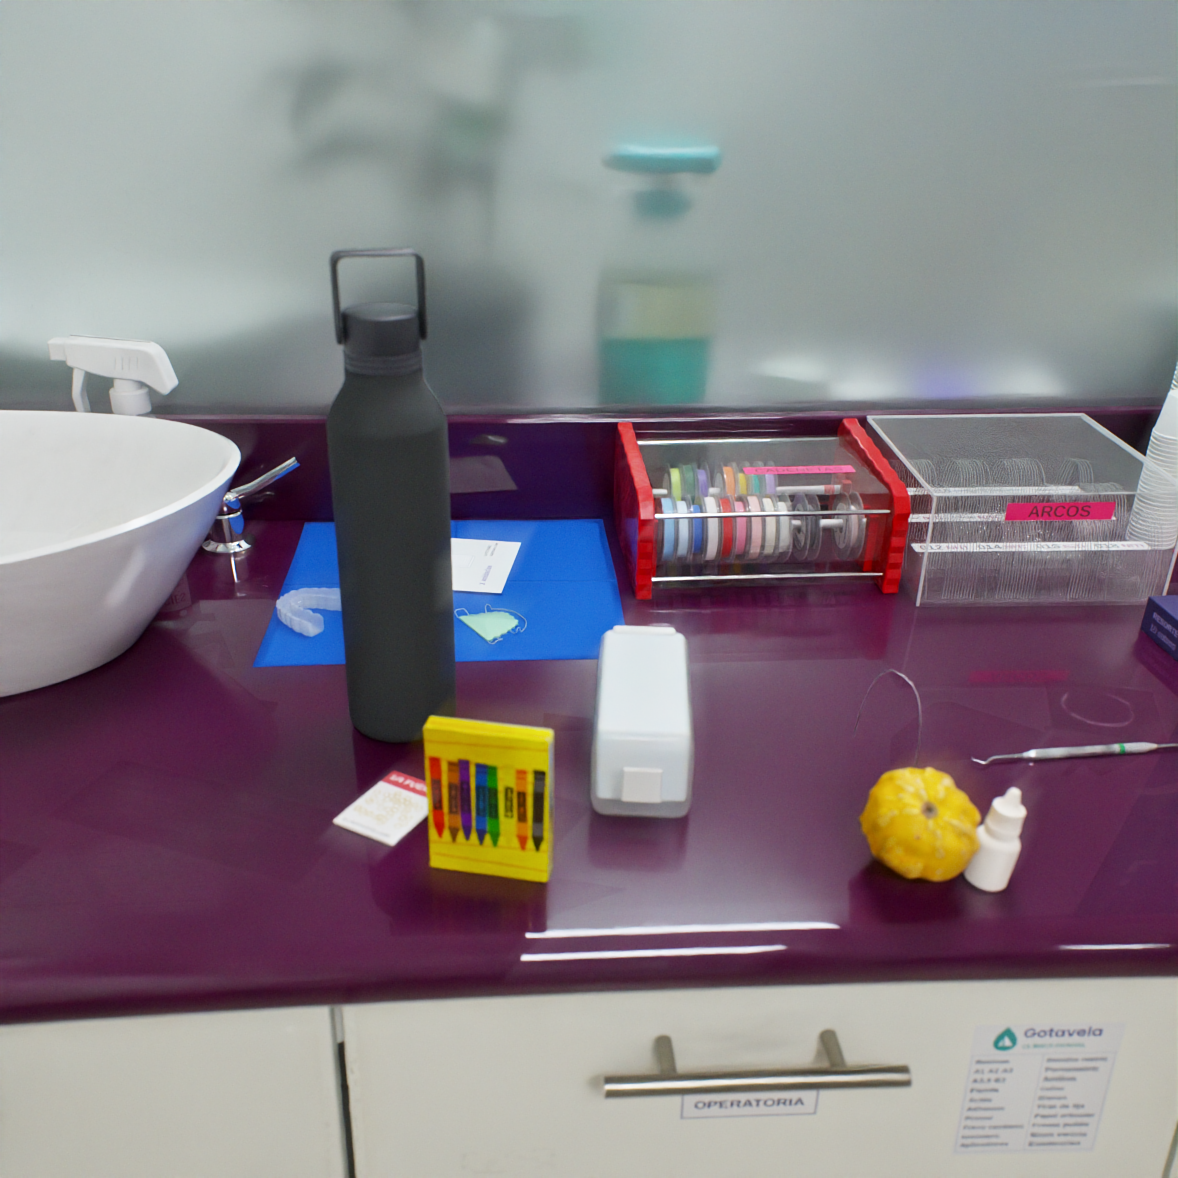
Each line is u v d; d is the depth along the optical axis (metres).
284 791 0.749
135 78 0.986
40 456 0.996
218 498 0.850
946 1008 0.694
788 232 1.077
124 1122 0.686
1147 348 1.152
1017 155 1.063
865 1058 0.708
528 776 0.643
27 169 1.011
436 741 0.644
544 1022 0.678
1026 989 0.692
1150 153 1.072
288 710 0.834
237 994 0.621
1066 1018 0.704
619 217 1.060
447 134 1.020
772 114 1.032
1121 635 0.955
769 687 0.872
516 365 1.113
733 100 1.025
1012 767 0.787
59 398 1.098
